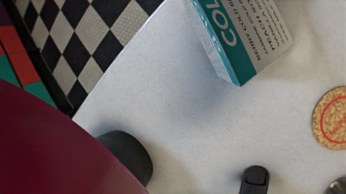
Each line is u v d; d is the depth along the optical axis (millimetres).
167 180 363
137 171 316
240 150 286
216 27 121
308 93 225
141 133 354
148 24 289
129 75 329
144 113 338
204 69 275
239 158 290
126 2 1319
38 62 1850
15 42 1662
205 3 121
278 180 273
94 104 385
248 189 241
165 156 347
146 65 310
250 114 265
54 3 1629
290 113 242
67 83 1824
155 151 353
